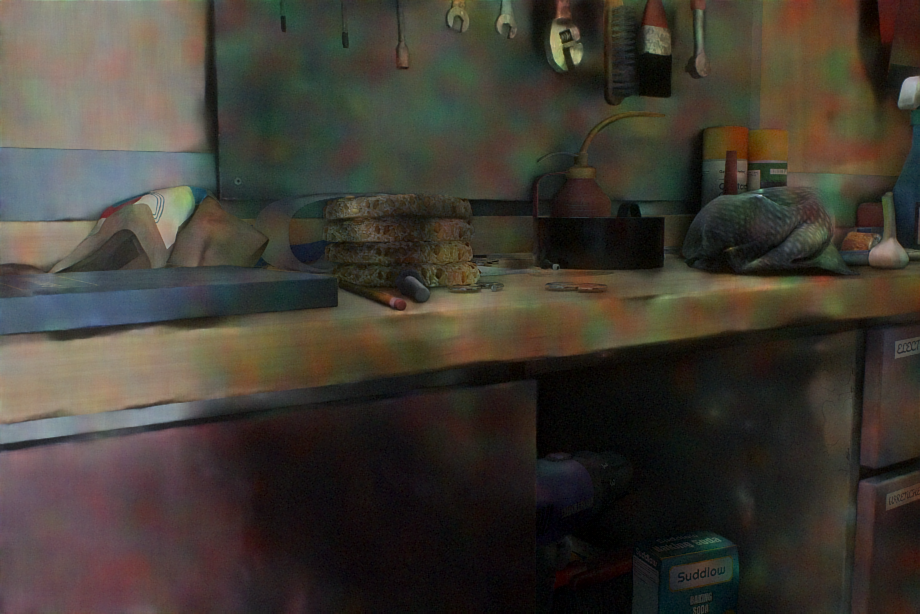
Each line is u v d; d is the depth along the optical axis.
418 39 1.020
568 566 0.874
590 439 1.100
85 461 0.409
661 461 0.996
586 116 1.170
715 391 0.922
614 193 1.211
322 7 0.951
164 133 0.885
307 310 0.505
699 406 0.942
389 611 0.510
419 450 0.511
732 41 1.314
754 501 0.887
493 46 1.078
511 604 0.560
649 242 0.840
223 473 0.446
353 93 0.981
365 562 0.498
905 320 0.822
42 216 0.830
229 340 0.432
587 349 0.563
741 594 0.909
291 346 0.450
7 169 0.809
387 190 1.016
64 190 0.838
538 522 0.664
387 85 1.003
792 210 0.763
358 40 0.978
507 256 1.002
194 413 0.455
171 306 0.460
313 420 0.472
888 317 0.805
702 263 0.809
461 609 0.539
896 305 0.757
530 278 0.733
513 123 1.105
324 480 0.479
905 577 0.829
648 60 1.170
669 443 0.984
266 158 0.932
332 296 0.522
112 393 0.403
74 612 0.412
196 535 0.442
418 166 1.036
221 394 0.432
